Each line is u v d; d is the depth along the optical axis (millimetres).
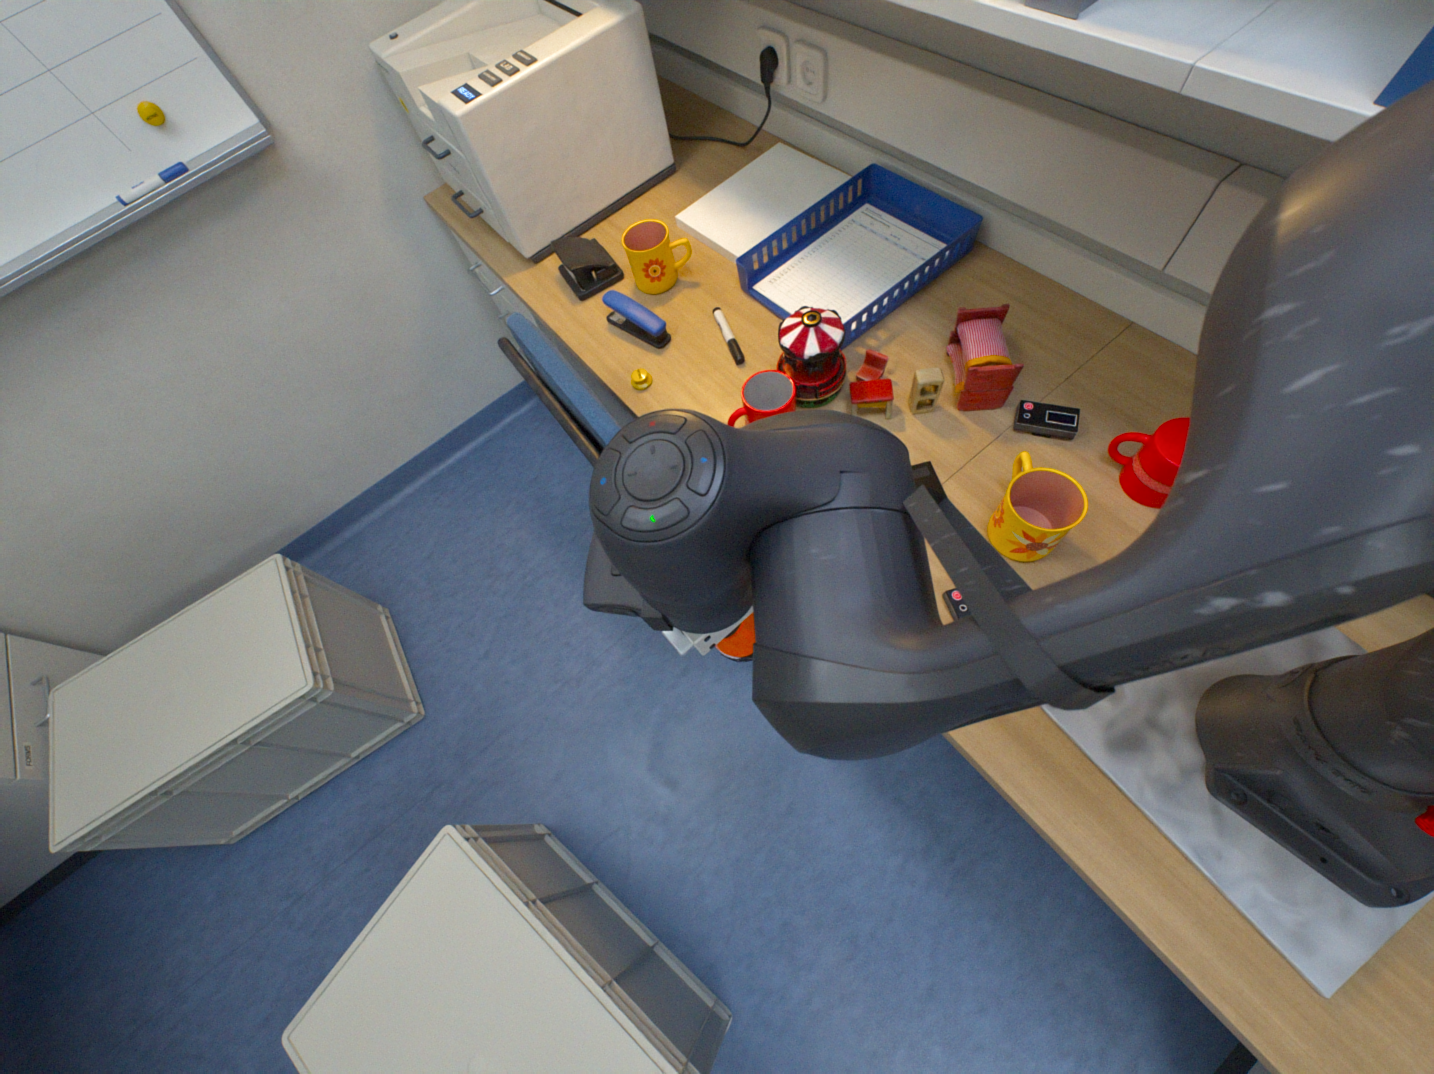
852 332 979
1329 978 528
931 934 1193
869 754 266
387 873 1434
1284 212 169
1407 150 148
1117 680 206
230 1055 1317
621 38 1027
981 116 856
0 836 1340
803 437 291
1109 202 789
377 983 958
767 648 281
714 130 1326
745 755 1412
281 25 1087
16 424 1235
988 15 528
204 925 1456
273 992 1360
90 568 1522
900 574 270
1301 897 556
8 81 933
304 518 1817
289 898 1449
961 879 1226
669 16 1267
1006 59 825
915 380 838
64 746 1272
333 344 1524
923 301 987
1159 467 705
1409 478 147
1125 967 1118
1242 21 448
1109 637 191
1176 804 606
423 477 1985
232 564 1769
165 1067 1329
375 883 1429
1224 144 692
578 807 1425
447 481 1972
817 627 263
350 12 1132
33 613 1509
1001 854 1233
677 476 261
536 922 957
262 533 1762
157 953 1445
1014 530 707
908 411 893
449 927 977
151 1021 1378
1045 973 1135
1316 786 522
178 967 1422
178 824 1349
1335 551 156
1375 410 149
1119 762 631
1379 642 648
